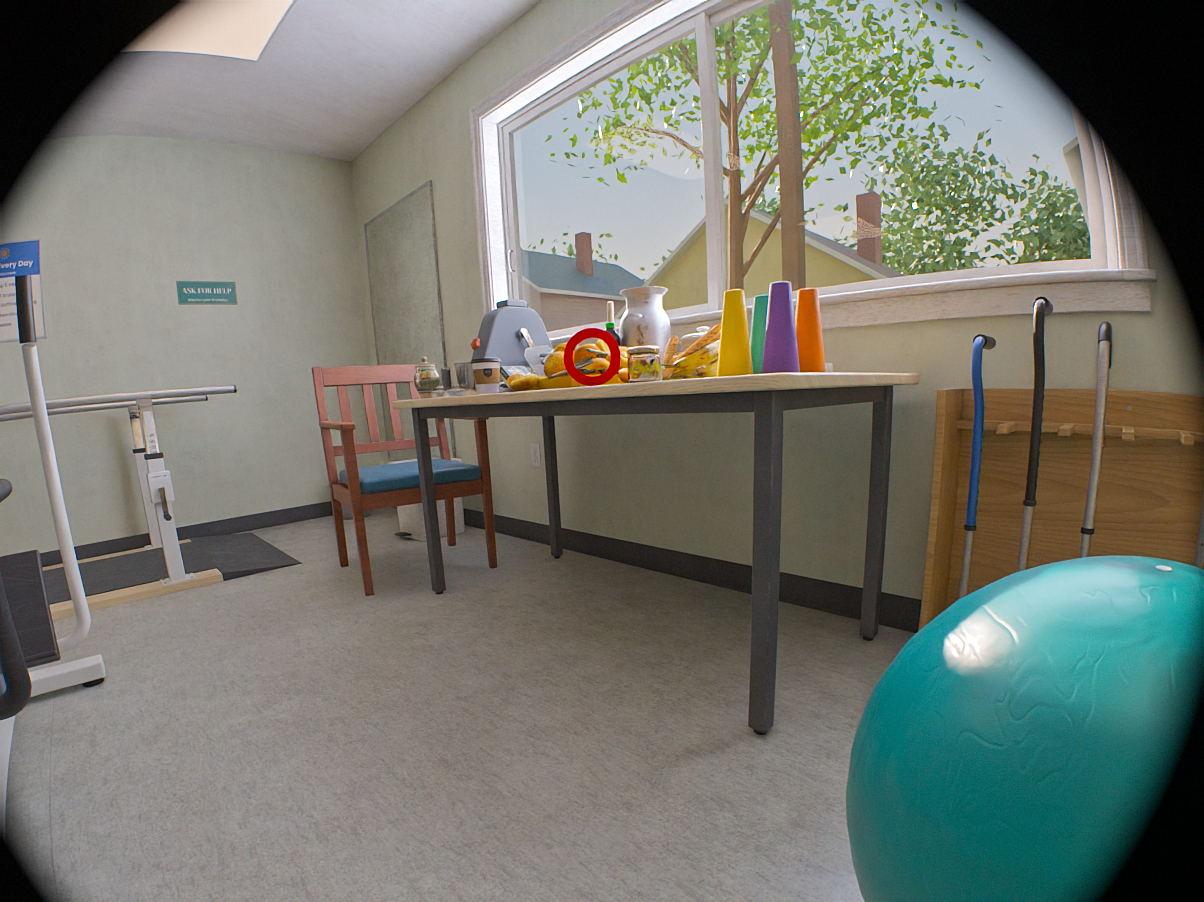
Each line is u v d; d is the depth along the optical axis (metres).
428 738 1.217
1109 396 1.121
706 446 2.001
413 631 1.807
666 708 1.287
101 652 1.707
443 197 2.902
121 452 2.992
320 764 1.132
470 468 2.305
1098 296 1.097
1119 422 1.115
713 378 1.018
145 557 2.803
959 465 1.400
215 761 1.139
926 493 1.495
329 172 3.542
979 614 0.521
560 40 2.106
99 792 1.015
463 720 1.282
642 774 1.063
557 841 0.905
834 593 1.747
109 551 3.003
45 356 2.662
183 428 3.201
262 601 2.164
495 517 3.093
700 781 1.032
